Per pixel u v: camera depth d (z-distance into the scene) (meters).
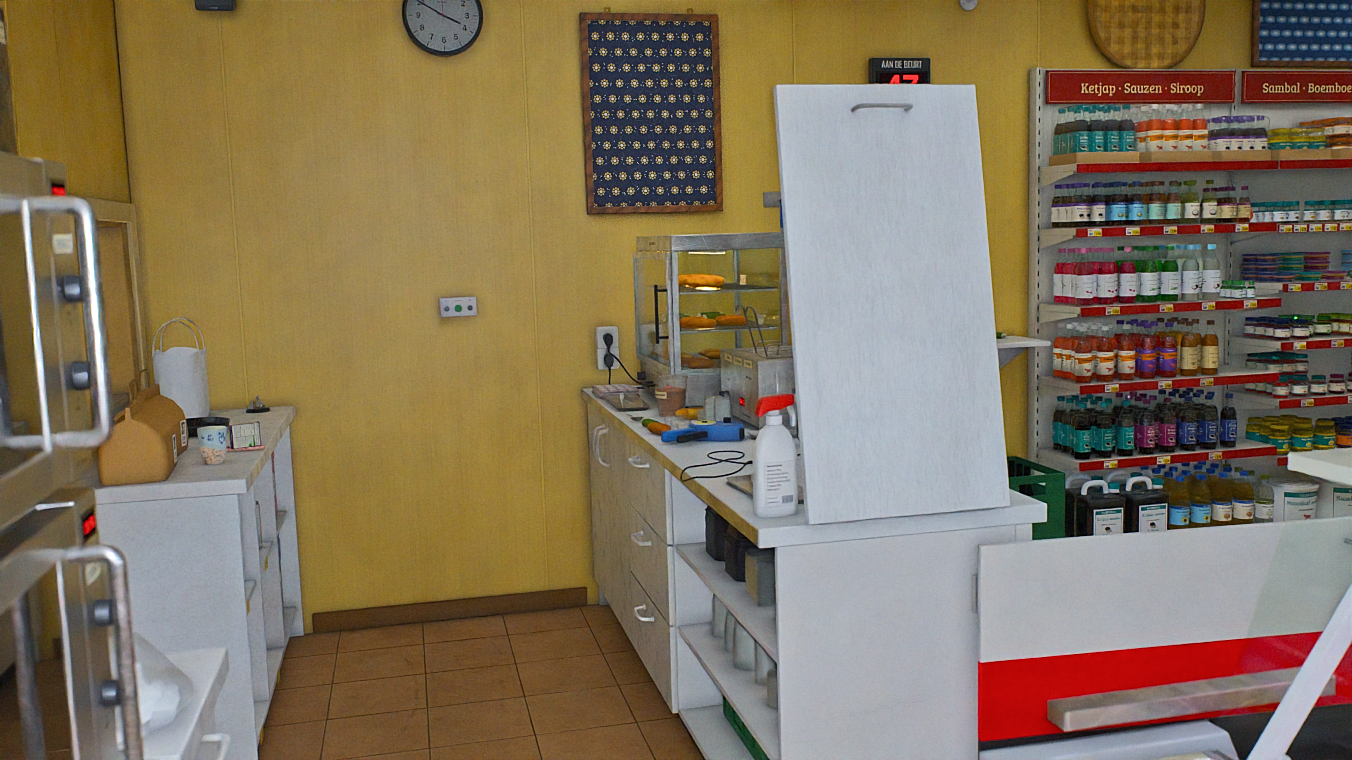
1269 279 5.097
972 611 2.496
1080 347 4.815
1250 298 4.967
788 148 2.413
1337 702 2.643
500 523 4.697
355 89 4.394
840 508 2.386
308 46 4.339
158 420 3.166
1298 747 2.639
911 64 4.839
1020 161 5.049
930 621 2.485
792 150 2.415
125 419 3.008
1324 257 5.144
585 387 4.718
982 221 2.500
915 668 2.488
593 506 4.710
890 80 4.824
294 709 3.821
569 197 4.621
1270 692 1.565
